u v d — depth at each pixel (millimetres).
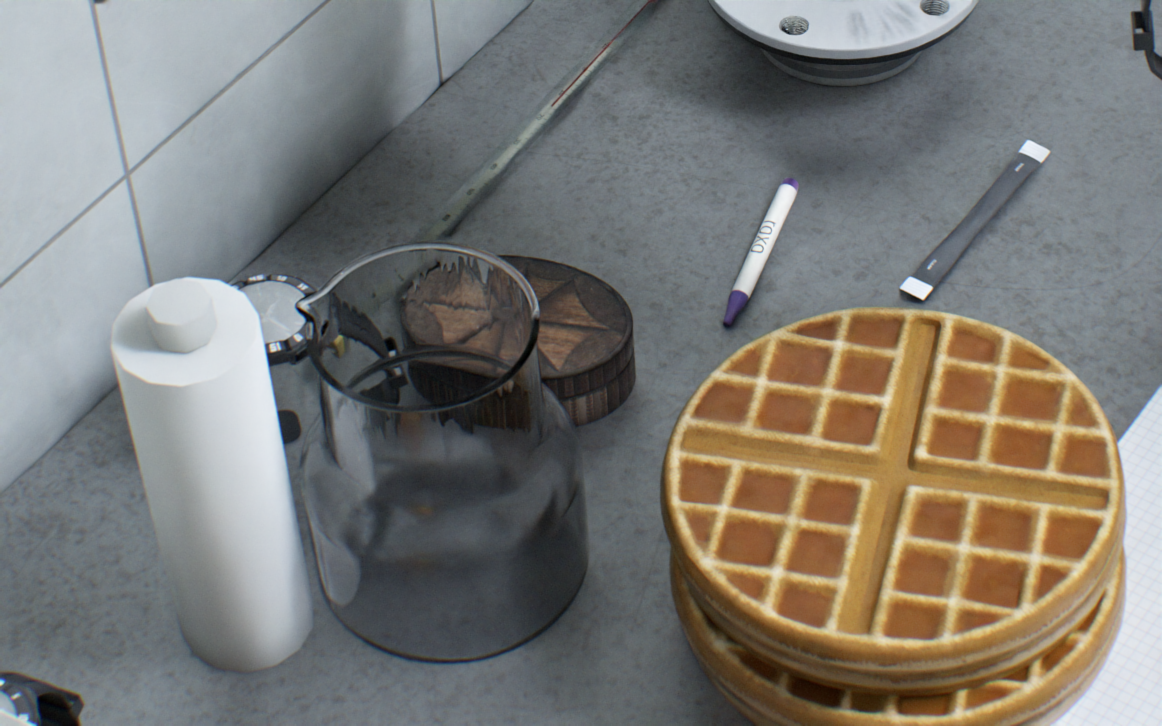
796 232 1296
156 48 1173
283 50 1253
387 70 1332
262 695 1105
